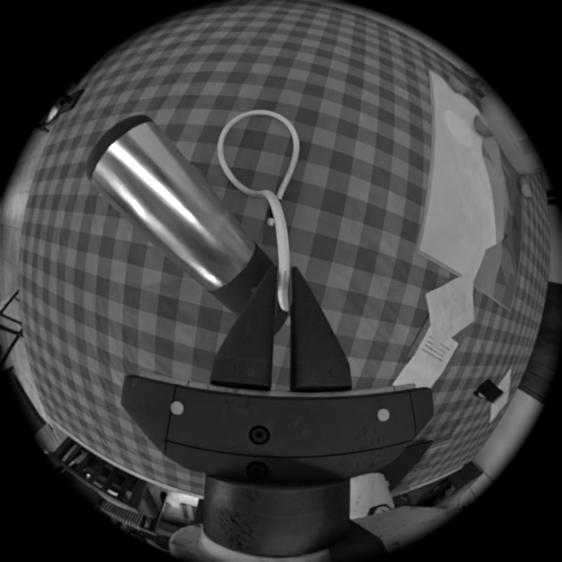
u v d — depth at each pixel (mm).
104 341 266
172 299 265
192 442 63
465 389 328
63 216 233
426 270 281
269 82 229
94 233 244
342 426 71
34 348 257
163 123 229
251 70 223
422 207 268
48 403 277
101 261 251
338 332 284
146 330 268
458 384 322
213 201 163
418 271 280
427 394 78
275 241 264
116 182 115
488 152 255
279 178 253
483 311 302
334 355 98
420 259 278
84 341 264
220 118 235
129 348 270
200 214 153
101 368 272
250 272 189
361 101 240
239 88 228
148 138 115
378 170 258
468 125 245
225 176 249
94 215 240
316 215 262
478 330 307
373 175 258
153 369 277
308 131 246
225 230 170
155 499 995
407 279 281
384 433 67
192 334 273
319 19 197
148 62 198
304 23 201
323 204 261
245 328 108
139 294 261
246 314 115
